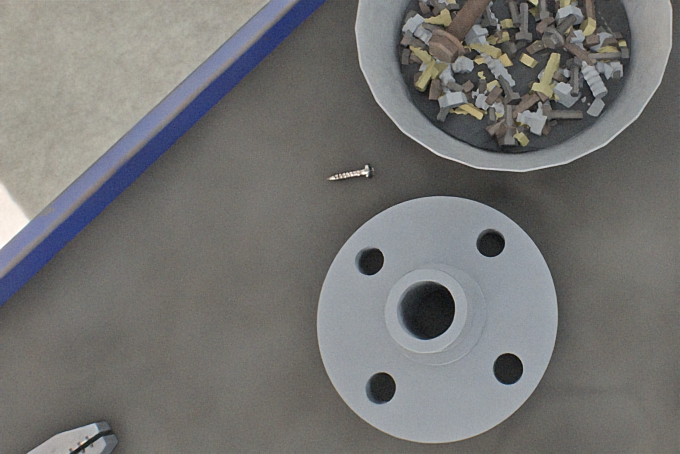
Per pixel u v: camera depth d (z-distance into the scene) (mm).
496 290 317
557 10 358
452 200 329
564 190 348
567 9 351
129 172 347
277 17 358
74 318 335
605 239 340
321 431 318
